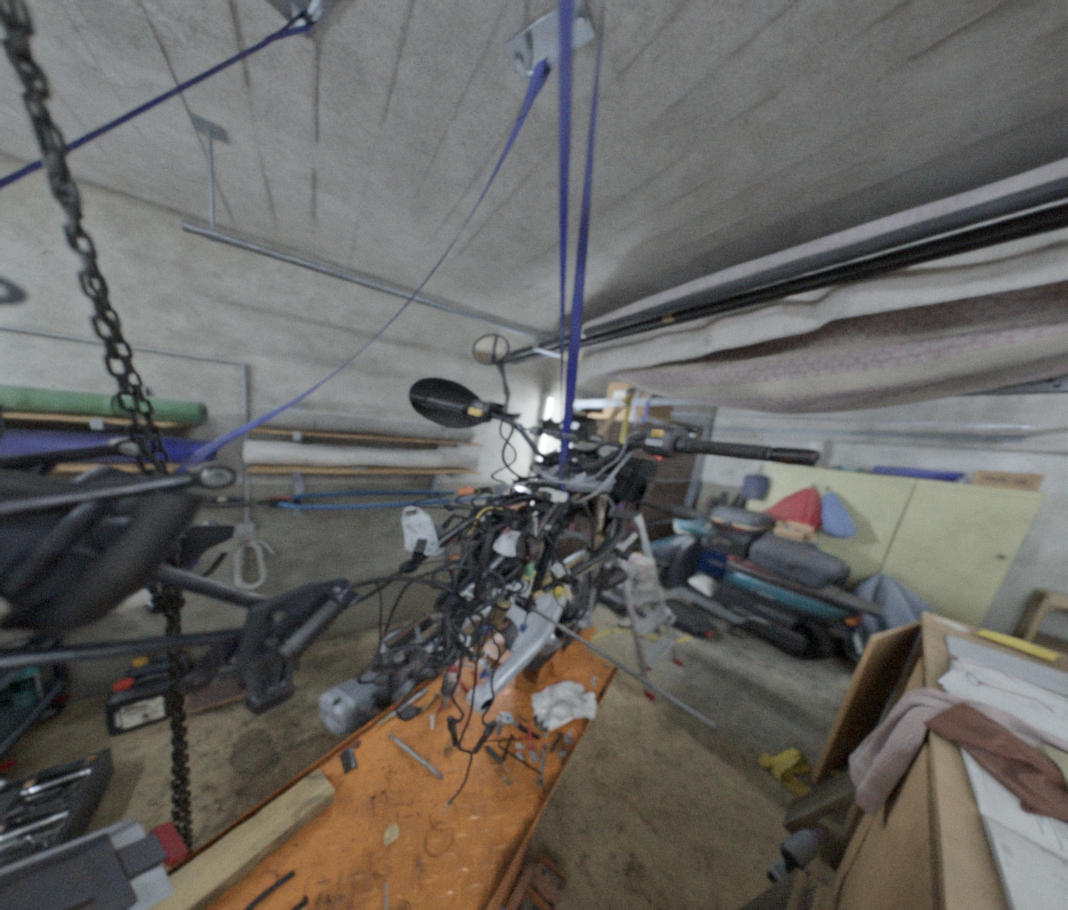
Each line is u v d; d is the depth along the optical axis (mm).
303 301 1571
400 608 2277
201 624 1669
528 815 852
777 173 864
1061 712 852
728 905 1013
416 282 1729
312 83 742
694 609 2876
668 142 805
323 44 662
